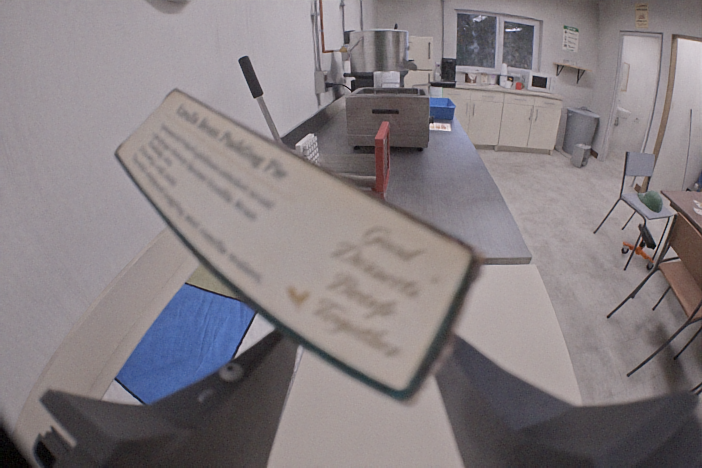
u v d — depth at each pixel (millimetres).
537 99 2962
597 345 922
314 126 1253
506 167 2966
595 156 3256
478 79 3508
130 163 56
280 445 197
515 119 3152
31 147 144
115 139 310
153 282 379
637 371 676
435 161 907
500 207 634
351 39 1334
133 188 359
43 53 129
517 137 3262
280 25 844
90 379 173
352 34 1310
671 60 1394
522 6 2840
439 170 840
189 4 412
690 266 544
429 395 260
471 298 397
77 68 203
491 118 3209
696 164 1835
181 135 61
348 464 182
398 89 1089
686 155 1850
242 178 55
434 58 3473
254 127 776
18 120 113
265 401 54
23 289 110
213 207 51
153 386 222
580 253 1576
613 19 2246
